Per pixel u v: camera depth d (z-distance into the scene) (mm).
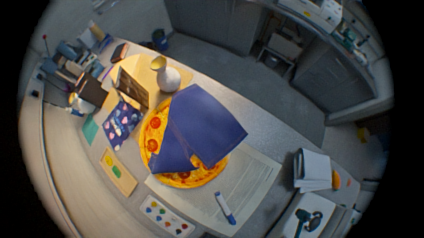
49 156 133
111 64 471
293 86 1357
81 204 133
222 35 1346
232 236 217
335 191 210
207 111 339
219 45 1631
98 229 111
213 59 1555
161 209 253
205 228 234
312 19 514
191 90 371
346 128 1068
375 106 338
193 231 230
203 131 323
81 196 154
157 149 315
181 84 391
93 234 86
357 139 955
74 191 145
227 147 302
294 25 982
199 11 1148
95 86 328
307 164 220
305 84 1114
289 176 272
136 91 295
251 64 1505
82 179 208
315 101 1229
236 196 268
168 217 246
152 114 347
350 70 511
